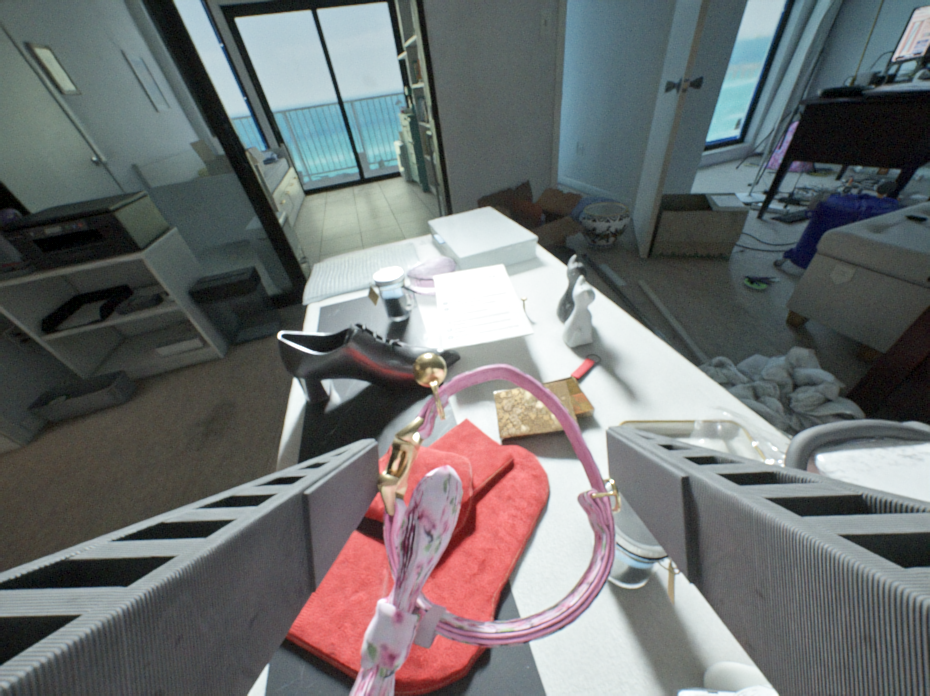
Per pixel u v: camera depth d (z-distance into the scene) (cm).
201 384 177.0
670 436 39.2
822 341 148.2
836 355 141.0
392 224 351.3
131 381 177.8
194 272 189.1
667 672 24.7
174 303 172.3
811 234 177.8
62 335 162.3
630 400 44.5
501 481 36.8
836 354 141.4
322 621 28.8
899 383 105.6
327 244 326.4
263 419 151.5
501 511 34.4
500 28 180.8
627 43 258.3
